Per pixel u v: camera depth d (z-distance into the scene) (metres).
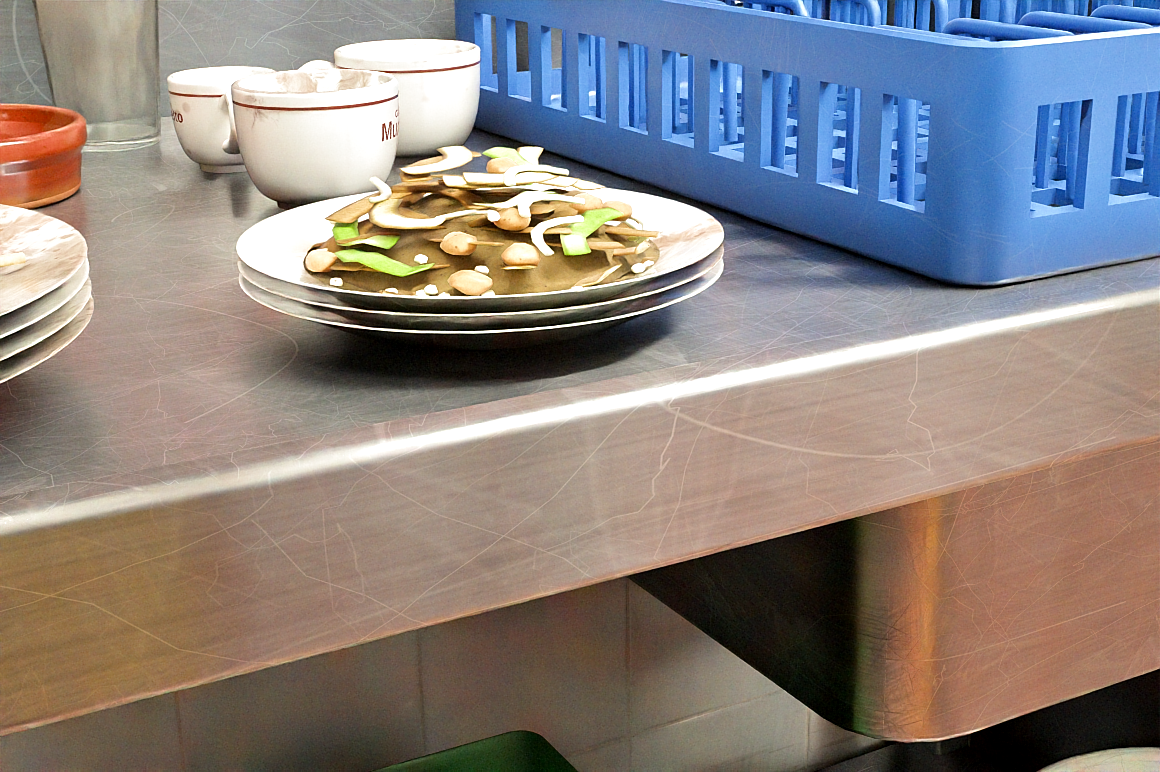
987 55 0.657
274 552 0.468
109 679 0.454
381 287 0.612
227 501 0.456
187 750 1.290
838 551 0.813
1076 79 0.676
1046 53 0.664
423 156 0.953
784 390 0.542
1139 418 0.631
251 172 0.838
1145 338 0.620
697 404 0.526
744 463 0.542
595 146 0.929
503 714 1.429
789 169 0.888
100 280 0.722
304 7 1.154
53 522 0.435
